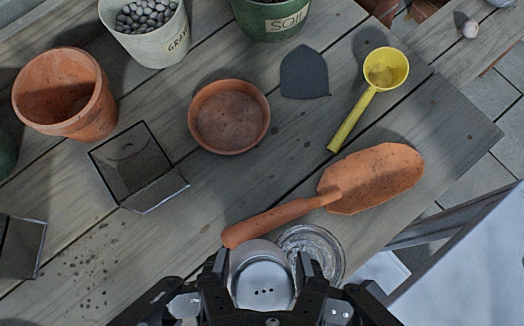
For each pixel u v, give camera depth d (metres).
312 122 0.524
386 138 0.514
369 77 0.534
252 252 0.245
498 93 1.454
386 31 0.562
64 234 0.489
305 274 0.207
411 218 0.482
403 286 0.463
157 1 0.535
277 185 0.500
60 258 0.481
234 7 0.518
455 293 0.429
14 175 0.517
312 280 0.199
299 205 0.451
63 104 0.521
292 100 0.535
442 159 0.503
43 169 0.515
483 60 1.024
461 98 0.528
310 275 0.207
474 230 0.449
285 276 0.219
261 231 0.447
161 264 0.475
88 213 0.496
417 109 0.525
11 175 0.515
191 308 0.192
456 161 0.502
